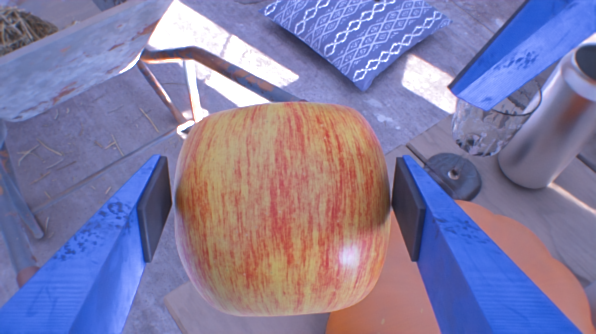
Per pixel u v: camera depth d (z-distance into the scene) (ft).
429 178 0.498
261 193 0.479
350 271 0.502
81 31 3.024
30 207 4.522
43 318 0.316
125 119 5.122
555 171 1.766
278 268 0.481
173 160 4.893
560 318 0.322
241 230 0.483
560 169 1.766
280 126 0.493
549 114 1.595
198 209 0.504
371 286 0.544
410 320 1.131
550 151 1.677
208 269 0.506
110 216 0.427
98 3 4.379
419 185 0.485
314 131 0.496
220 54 5.700
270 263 0.480
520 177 1.832
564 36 0.405
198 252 0.509
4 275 4.171
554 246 1.763
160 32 5.829
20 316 0.317
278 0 5.727
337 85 5.561
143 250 0.469
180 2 6.130
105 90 5.310
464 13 6.369
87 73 3.684
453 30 6.180
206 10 6.082
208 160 0.503
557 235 1.788
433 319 1.137
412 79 5.686
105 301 0.371
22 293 0.337
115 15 3.109
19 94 3.347
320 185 0.483
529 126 1.696
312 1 5.591
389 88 5.588
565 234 1.792
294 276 0.484
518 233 1.284
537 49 0.407
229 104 5.316
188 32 5.858
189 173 0.520
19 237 2.564
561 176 1.929
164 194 0.529
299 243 0.478
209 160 0.502
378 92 5.545
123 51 3.735
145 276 4.249
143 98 5.284
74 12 4.343
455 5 6.442
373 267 0.526
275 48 5.809
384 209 0.537
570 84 1.489
